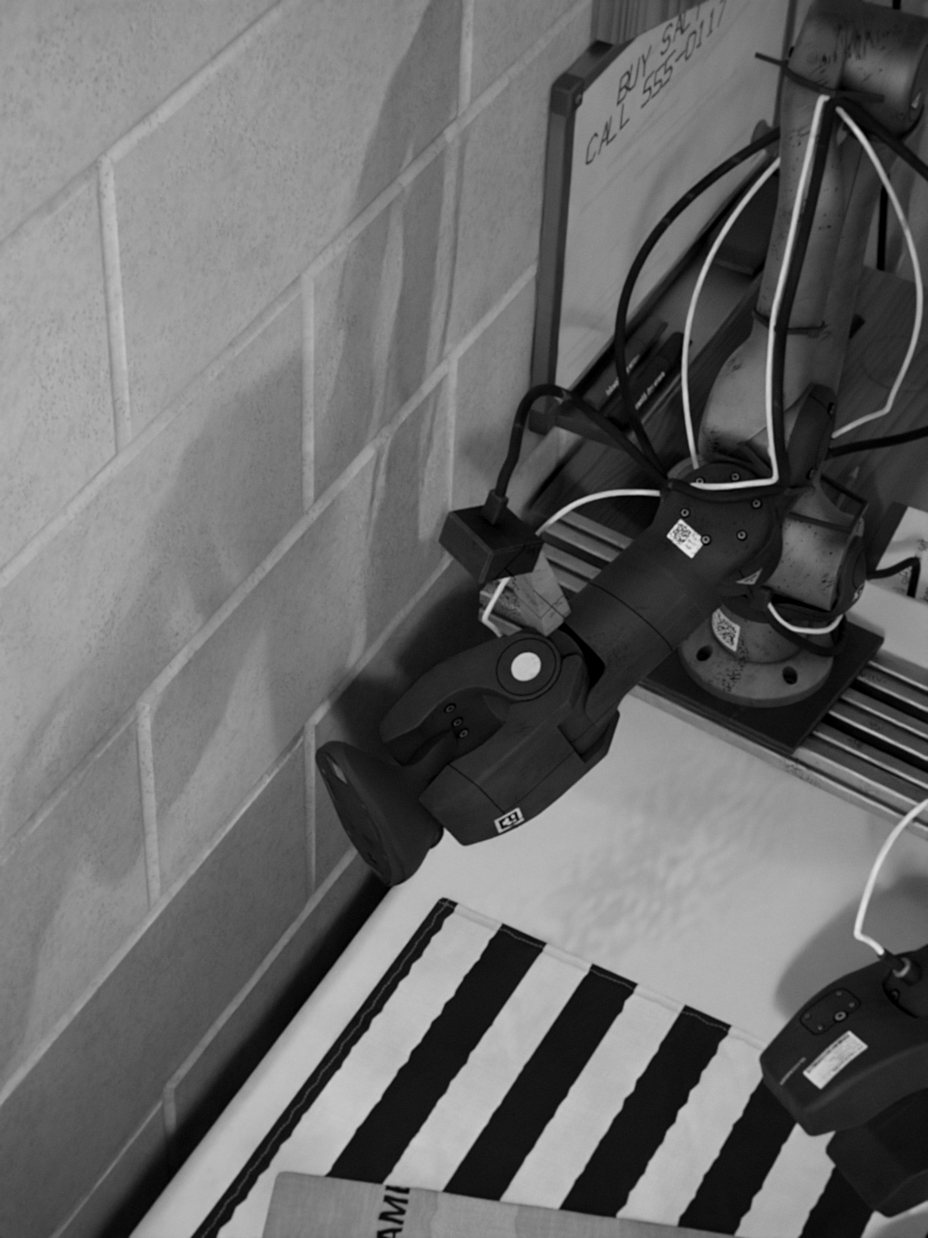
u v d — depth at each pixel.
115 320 1.470
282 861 1.988
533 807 1.632
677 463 2.221
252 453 1.684
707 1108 1.634
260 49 1.501
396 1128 1.616
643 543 1.622
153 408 1.541
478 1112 1.626
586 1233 1.562
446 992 1.691
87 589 1.551
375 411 1.836
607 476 2.206
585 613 1.611
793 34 2.373
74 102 1.346
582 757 1.640
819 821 1.807
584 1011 1.684
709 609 1.623
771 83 2.323
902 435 1.739
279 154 1.568
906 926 1.743
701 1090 1.643
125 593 1.596
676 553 1.608
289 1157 1.598
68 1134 1.817
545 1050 1.661
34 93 1.310
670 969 1.712
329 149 1.625
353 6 1.584
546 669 1.593
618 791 1.820
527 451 2.144
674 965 1.714
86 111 1.359
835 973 1.714
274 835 1.955
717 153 2.260
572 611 1.617
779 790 1.826
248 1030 2.053
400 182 1.741
